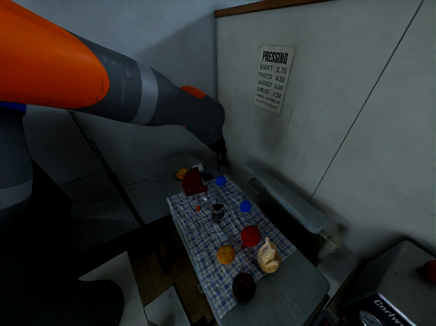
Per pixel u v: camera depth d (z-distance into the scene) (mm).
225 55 1000
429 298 379
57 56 190
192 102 393
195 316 1145
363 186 593
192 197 877
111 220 1329
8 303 253
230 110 1162
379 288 392
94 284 493
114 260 641
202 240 689
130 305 536
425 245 501
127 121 338
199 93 462
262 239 708
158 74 345
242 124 1097
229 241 692
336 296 562
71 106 233
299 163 803
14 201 241
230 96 1103
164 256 1451
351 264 749
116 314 498
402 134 460
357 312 435
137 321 507
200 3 882
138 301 545
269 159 984
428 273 409
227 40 939
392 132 477
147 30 821
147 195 1396
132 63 298
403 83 426
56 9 639
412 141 448
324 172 705
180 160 1146
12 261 285
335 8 489
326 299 580
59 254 788
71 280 426
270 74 764
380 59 446
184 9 858
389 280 405
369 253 659
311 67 604
